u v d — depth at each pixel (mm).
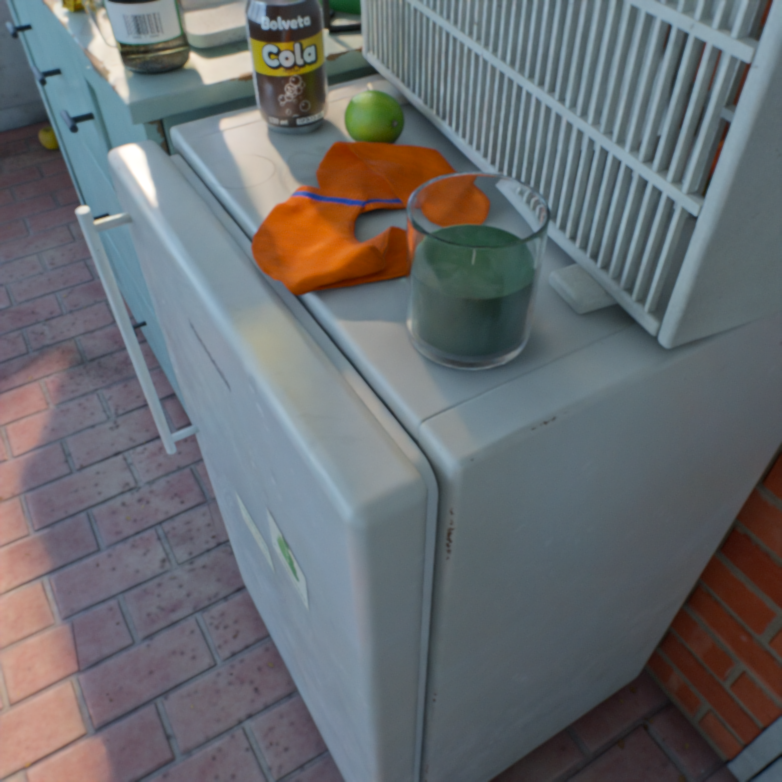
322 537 441
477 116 552
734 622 901
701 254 373
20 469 1450
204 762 1059
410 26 623
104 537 1334
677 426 510
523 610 592
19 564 1296
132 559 1301
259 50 593
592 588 658
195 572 1281
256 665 1161
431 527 434
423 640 548
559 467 447
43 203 2167
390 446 397
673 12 341
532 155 504
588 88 423
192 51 739
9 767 1055
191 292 517
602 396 418
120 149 642
